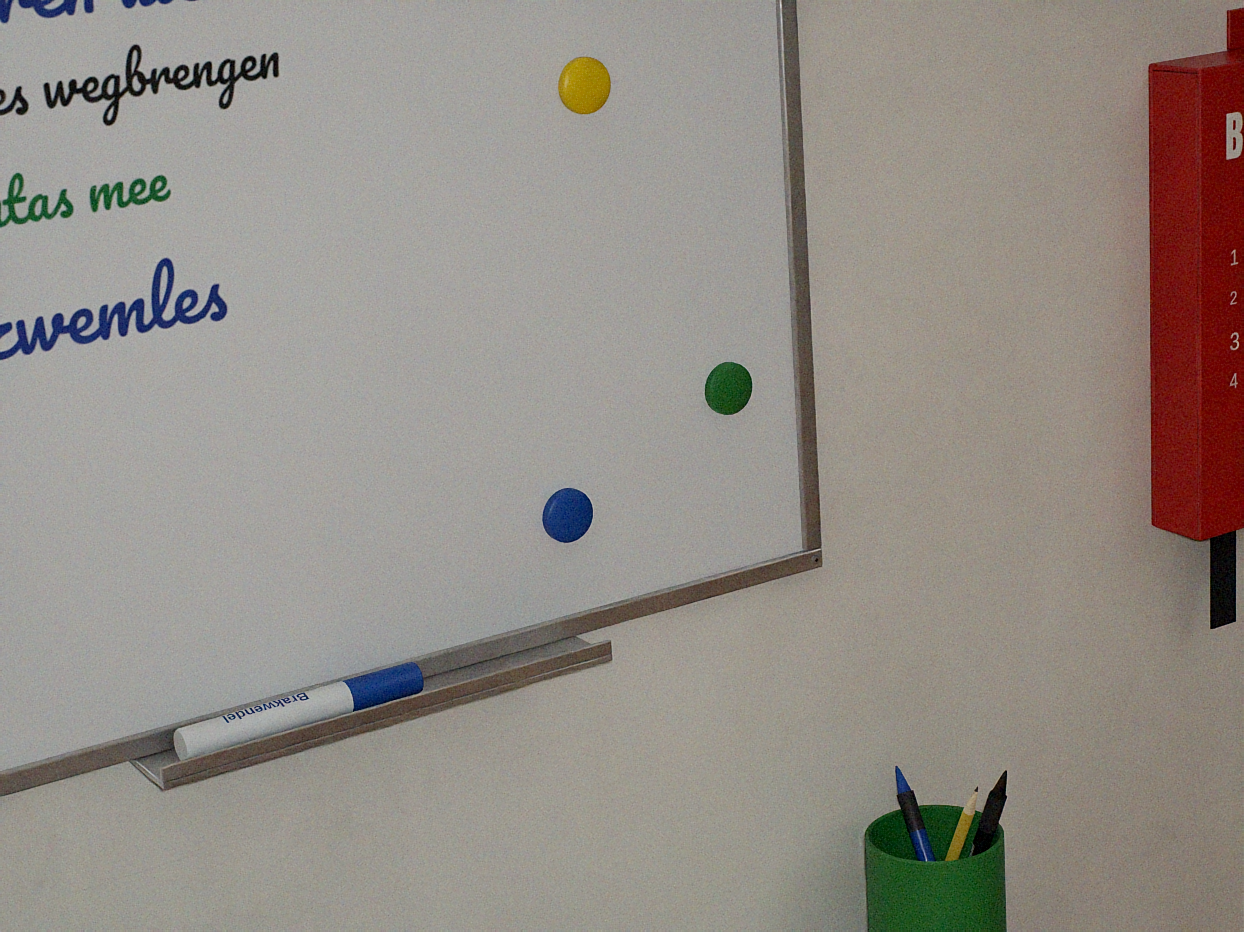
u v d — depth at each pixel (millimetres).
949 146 1449
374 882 1338
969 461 1507
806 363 1408
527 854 1389
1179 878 1688
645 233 1336
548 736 1380
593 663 1325
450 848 1360
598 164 1311
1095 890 1646
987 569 1534
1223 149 1506
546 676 1310
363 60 1225
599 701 1394
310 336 1240
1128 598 1606
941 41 1429
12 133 1138
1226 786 1695
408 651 1309
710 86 1339
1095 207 1520
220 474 1229
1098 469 1568
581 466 1344
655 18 1311
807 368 1409
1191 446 1555
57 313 1166
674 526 1386
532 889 1396
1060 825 1615
